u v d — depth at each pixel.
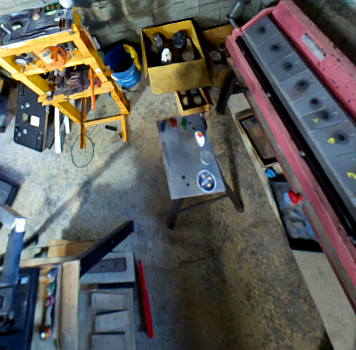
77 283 0.839
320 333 1.063
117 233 1.261
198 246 1.352
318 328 1.073
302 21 0.858
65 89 1.508
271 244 1.287
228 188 1.145
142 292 1.244
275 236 1.303
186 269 1.302
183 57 1.884
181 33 1.913
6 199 1.682
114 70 2.207
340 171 0.650
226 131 1.722
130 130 1.900
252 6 1.787
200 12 1.945
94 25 1.927
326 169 0.697
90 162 1.809
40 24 1.085
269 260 1.249
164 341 1.155
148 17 1.922
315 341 1.053
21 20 1.138
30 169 1.884
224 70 1.753
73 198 1.672
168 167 0.937
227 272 1.257
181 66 1.643
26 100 2.041
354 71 0.698
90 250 1.024
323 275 1.039
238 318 1.147
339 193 0.656
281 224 1.154
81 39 1.145
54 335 0.755
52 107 2.227
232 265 1.270
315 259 1.075
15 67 1.289
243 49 1.046
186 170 0.916
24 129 2.021
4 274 0.491
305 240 1.118
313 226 0.820
